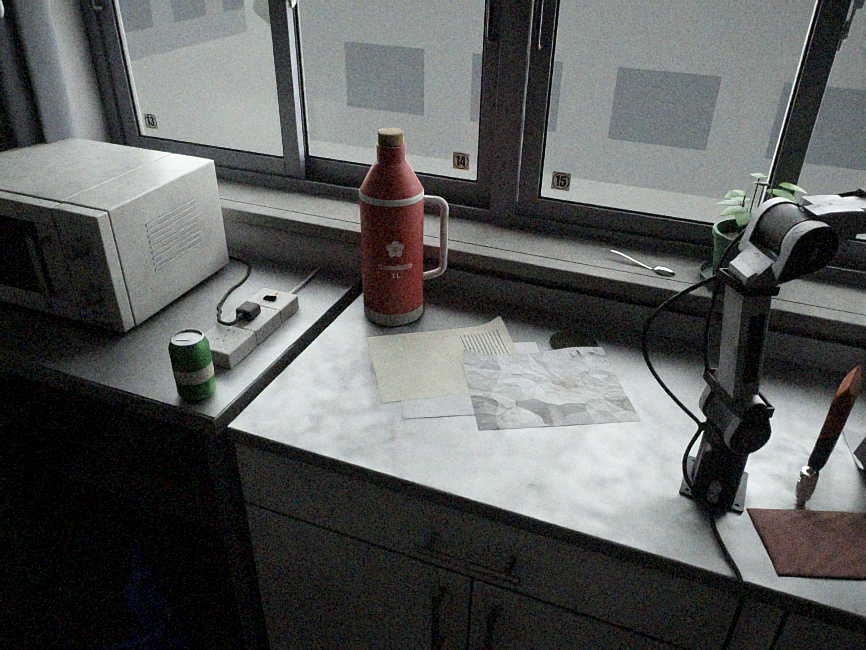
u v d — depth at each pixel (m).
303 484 1.178
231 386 1.257
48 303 1.347
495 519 1.031
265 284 1.583
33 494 2.176
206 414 1.189
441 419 1.188
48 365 1.302
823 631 0.922
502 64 1.412
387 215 1.311
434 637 1.174
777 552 0.955
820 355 1.322
